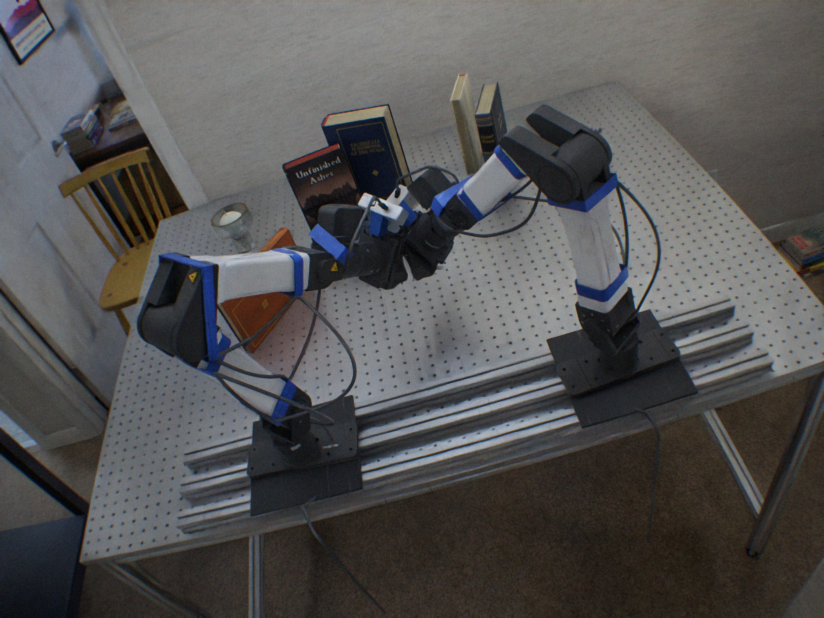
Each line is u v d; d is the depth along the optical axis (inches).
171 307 30.25
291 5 60.75
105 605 78.04
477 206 37.84
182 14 59.35
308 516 37.84
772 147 81.31
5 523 92.52
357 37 64.22
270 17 61.25
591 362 40.50
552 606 65.35
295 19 61.84
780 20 68.02
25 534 78.16
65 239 101.82
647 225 50.88
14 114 93.04
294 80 66.46
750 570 61.83
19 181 91.65
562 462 77.47
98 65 142.50
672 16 66.70
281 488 40.15
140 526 42.34
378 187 61.39
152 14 58.73
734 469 61.92
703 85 73.46
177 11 59.04
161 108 65.97
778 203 88.62
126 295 96.96
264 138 70.67
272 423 40.00
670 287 45.58
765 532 58.72
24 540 77.46
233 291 32.17
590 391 39.30
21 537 77.94
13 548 76.88
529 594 66.96
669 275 46.43
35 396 93.42
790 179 85.69
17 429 108.11
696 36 68.73
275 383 36.47
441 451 39.56
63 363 102.44
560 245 51.81
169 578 79.06
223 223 60.15
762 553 62.67
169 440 47.49
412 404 43.55
